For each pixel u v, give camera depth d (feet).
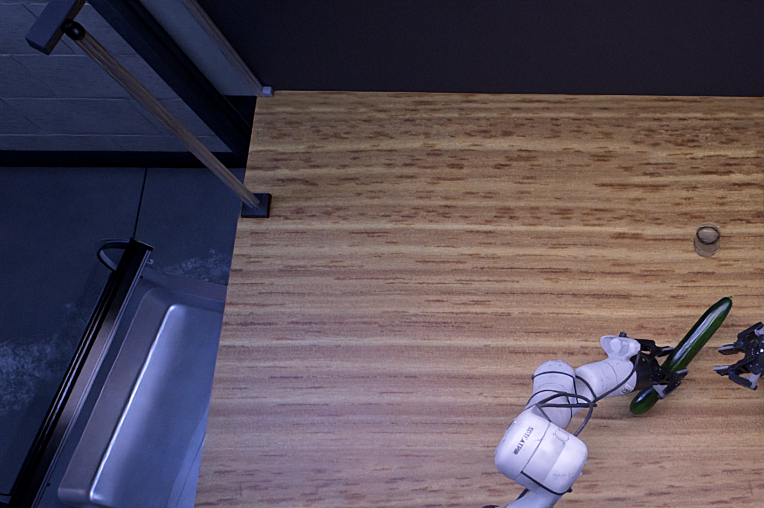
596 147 5.709
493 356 5.255
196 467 7.264
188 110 7.820
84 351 6.316
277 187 5.541
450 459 5.059
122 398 7.691
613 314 5.364
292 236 5.444
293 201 5.516
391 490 4.993
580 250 5.485
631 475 5.068
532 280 5.412
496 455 3.042
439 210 5.533
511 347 5.276
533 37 5.203
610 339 4.463
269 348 5.221
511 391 5.194
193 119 7.974
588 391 4.225
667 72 5.574
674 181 5.655
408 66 5.490
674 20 5.053
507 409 5.160
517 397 5.184
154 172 8.850
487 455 5.074
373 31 5.136
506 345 5.279
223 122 8.050
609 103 5.813
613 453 5.104
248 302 5.303
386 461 5.042
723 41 5.255
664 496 5.039
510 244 5.480
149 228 8.664
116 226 8.657
